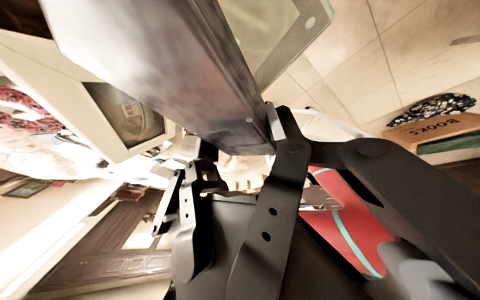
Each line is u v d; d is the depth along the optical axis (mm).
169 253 2960
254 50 142
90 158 917
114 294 2290
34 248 1229
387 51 583
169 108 52
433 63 616
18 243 1202
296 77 707
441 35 526
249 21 122
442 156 1366
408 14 480
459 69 633
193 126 65
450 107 733
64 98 85
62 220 1442
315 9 113
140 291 2425
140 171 799
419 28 512
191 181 66
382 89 743
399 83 708
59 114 89
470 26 499
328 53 601
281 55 145
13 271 1101
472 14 472
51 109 86
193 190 56
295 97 821
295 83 739
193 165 73
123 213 3032
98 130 121
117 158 169
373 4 463
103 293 2301
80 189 1708
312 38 133
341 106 863
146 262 2656
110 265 2376
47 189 1544
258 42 136
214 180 75
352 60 622
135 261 2582
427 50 572
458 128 757
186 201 55
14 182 1248
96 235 2557
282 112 56
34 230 1298
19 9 79
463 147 828
